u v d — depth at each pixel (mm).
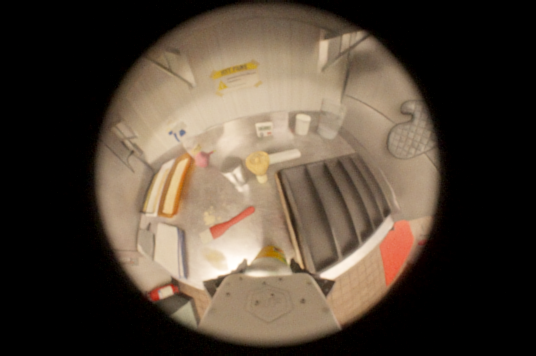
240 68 199
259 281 51
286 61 191
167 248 137
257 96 329
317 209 218
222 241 197
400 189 111
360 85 155
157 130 252
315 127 460
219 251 178
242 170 250
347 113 323
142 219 194
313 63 185
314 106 395
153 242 131
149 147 288
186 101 234
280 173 286
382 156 194
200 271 129
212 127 374
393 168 144
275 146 364
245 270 92
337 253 126
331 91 301
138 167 257
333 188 241
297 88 307
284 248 181
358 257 111
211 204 263
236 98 316
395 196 134
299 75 248
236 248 186
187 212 246
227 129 406
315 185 235
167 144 356
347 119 342
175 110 237
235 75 221
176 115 260
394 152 118
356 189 209
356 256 115
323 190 251
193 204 264
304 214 221
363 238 127
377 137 197
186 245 175
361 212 178
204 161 319
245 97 322
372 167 262
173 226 205
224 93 278
